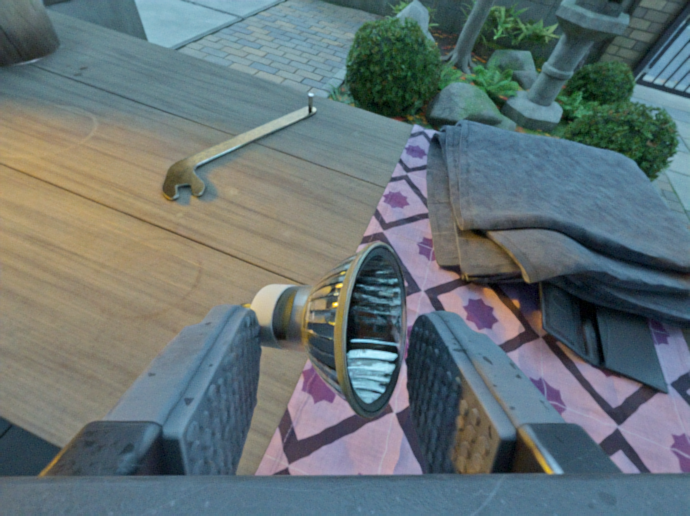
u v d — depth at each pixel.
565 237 0.257
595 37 1.656
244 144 0.346
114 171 0.297
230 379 0.067
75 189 0.276
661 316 0.267
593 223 0.294
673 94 2.736
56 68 0.394
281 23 2.685
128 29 1.753
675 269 0.271
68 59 0.412
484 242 0.275
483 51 2.801
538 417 0.051
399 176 0.351
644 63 2.656
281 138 0.367
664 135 1.493
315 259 0.265
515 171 0.331
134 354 0.199
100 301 0.217
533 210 0.286
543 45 2.938
